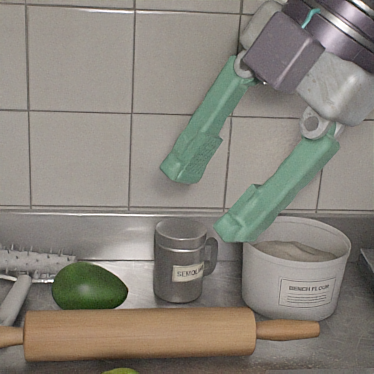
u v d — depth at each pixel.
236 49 0.987
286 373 0.796
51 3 0.940
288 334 0.843
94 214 1.038
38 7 0.941
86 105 0.996
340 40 0.387
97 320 0.803
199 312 0.827
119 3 0.948
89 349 0.796
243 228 0.438
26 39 0.956
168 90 0.999
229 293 0.993
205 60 0.988
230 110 0.466
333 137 0.420
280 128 1.036
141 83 0.992
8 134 1.001
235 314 0.829
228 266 1.071
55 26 0.952
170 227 0.954
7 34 0.950
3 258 0.990
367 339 0.899
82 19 0.951
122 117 1.007
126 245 1.061
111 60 0.976
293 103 1.023
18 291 0.916
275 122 1.032
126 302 0.954
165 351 0.811
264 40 0.397
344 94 0.389
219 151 1.040
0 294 0.955
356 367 0.840
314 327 0.851
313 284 0.900
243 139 1.032
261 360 0.843
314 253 1.004
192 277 0.948
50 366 0.808
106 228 1.048
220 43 0.981
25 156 1.016
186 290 0.952
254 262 0.923
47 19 0.947
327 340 0.892
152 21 0.961
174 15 0.961
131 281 1.010
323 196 1.084
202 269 0.964
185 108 1.011
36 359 0.797
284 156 1.048
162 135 1.023
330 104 0.393
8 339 0.799
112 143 1.021
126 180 1.044
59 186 1.038
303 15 0.394
